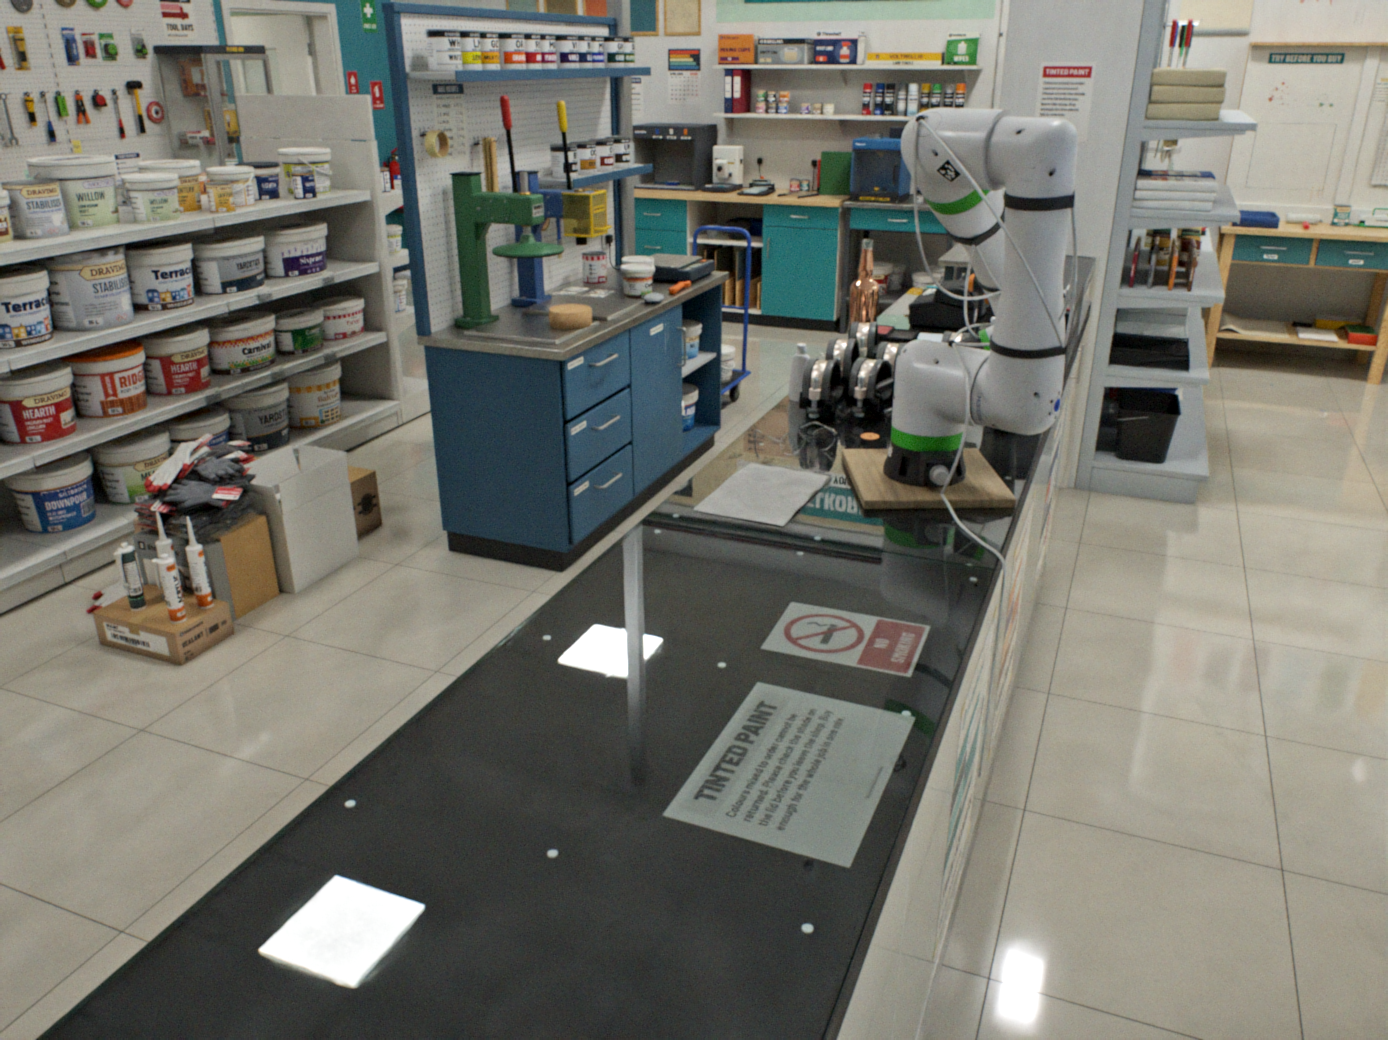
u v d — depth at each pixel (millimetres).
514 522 4043
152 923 2405
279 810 2770
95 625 3526
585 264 4724
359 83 8375
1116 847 2636
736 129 7887
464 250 3906
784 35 7516
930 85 7141
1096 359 4600
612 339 4042
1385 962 2294
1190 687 3307
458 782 1225
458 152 3907
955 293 3178
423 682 3341
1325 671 3391
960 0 7014
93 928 2390
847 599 1639
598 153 4606
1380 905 2449
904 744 1292
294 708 3207
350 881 1077
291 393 5092
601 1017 924
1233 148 6614
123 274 4063
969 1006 2193
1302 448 5338
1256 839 2661
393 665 3435
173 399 4405
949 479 1892
